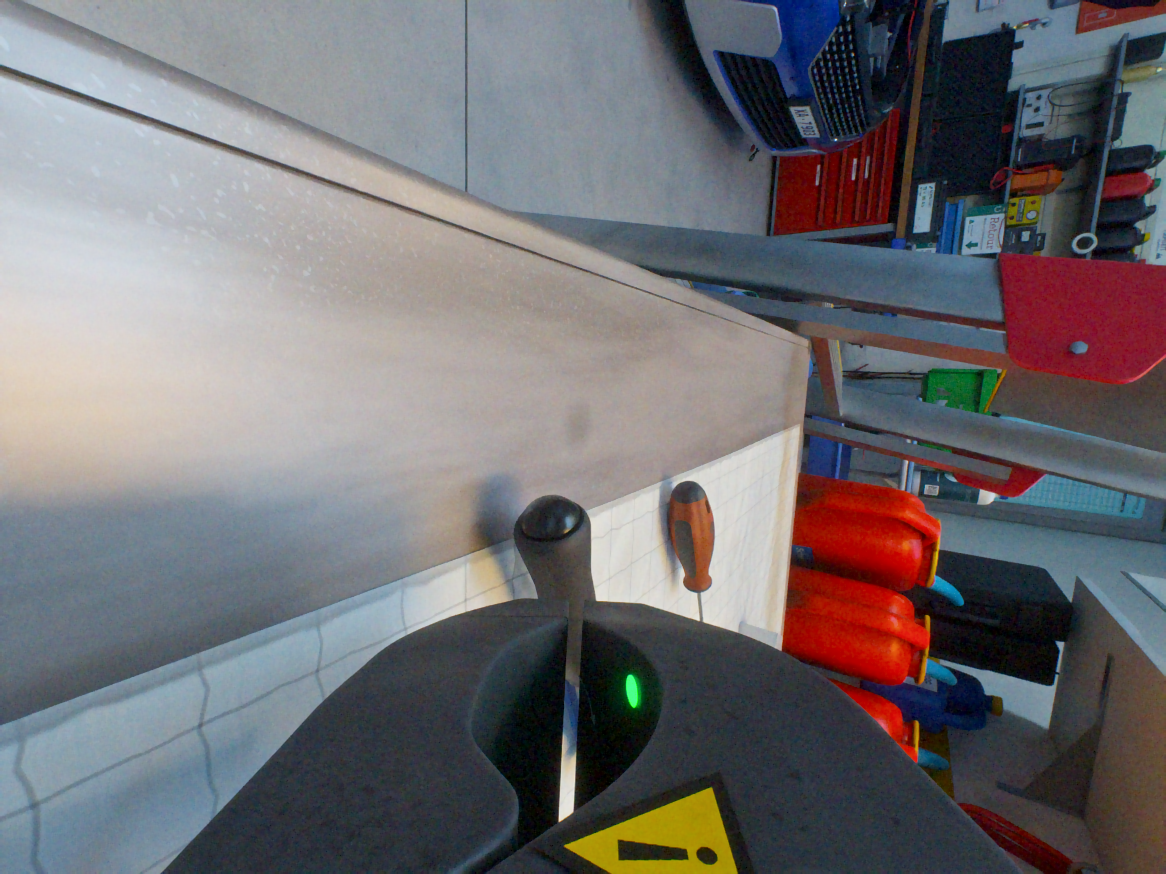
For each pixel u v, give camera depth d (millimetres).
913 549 871
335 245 117
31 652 82
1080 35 3076
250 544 108
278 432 111
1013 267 480
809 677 66
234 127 98
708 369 342
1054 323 451
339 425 123
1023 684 1494
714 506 383
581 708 94
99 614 89
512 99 1366
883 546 877
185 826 103
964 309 494
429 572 151
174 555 97
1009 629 1222
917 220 3153
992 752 1212
